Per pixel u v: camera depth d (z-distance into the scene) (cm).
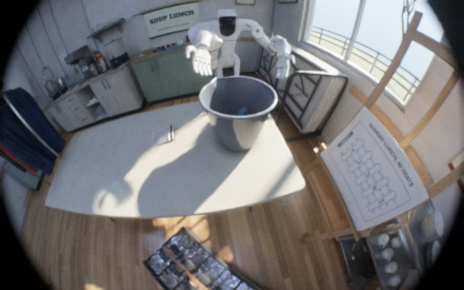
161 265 69.0
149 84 189.4
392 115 59.1
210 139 71.9
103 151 67.2
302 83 135.6
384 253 34.6
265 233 98.4
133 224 98.6
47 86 103.5
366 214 43.5
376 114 73.1
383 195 37.2
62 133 193.6
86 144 71.4
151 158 64.3
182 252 77.1
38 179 92.1
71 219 82.9
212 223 105.7
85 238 74.7
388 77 34.5
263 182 55.7
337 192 62.5
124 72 154.2
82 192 47.3
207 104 58.3
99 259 65.2
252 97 65.5
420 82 31.8
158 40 181.6
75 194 45.5
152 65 167.9
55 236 57.9
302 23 129.3
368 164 47.9
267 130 75.1
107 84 152.6
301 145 158.2
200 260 75.1
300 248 85.9
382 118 67.8
